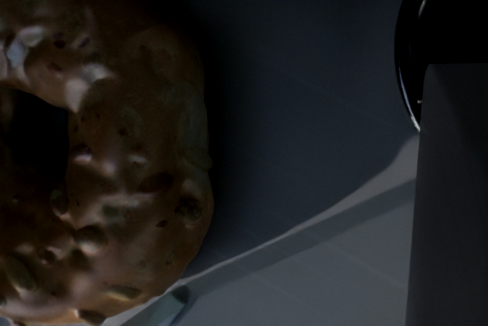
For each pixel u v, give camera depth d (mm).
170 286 301
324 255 282
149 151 265
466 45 225
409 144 268
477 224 68
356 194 276
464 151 71
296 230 284
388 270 277
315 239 282
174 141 271
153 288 280
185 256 280
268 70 278
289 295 288
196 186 276
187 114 272
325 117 275
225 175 288
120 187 267
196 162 276
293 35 273
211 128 287
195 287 298
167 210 271
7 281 287
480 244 67
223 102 284
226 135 286
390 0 263
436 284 84
